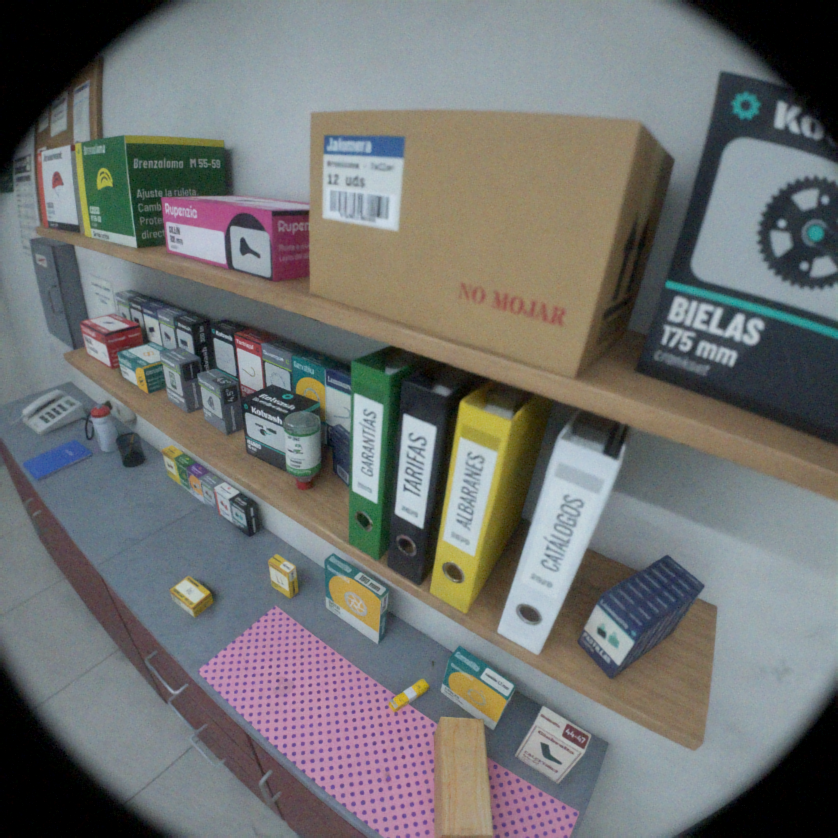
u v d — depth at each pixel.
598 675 0.499
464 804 0.655
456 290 0.405
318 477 0.781
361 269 0.464
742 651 0.606
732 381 0.351
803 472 0.287
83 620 1.796
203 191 0.777
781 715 0.598
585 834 1.039
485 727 0.857
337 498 0.737
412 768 0.772
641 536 0.637
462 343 0.420
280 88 0.684
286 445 0.693
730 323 0.337
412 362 0.554
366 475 0.568
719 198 0.311
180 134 0.866
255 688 0.872
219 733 1.035
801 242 0.285
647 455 0.588
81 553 1.157
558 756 0.729
